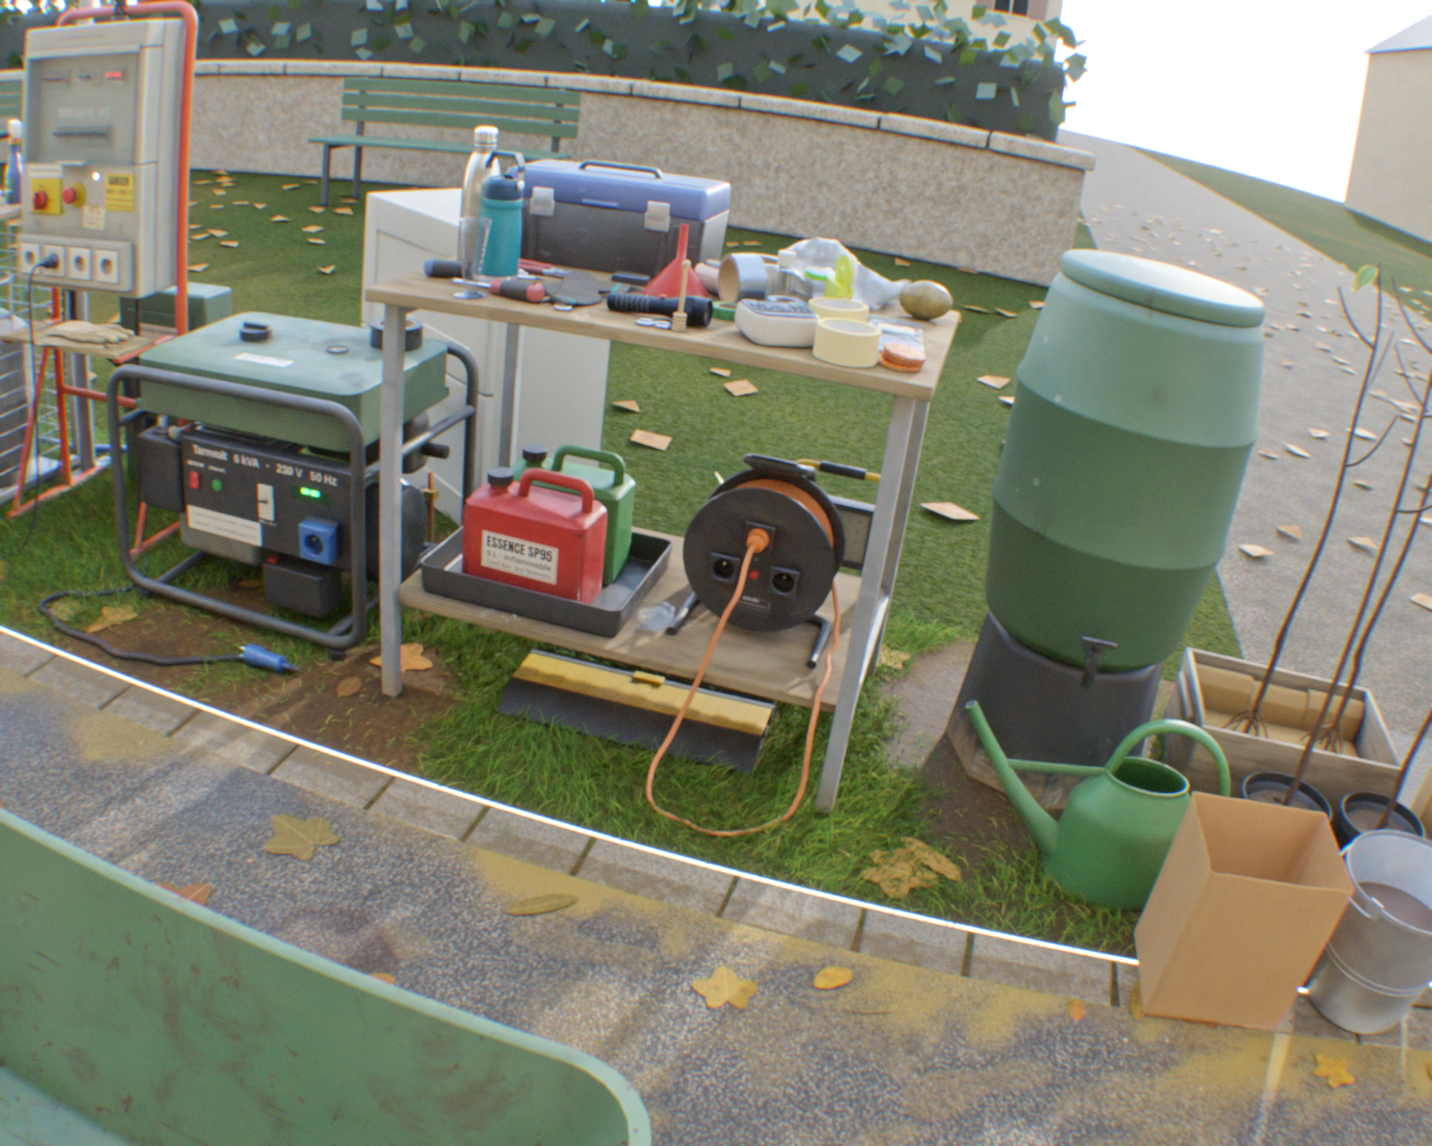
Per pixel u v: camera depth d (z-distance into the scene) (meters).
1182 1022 1.604
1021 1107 1.441
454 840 1.836
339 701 2.147
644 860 1.860
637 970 1.626
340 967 0.818
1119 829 1.792
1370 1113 1.409
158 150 2.263
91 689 2.039
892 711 2.372
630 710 2.184
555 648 2.412
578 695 2.204
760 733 2.163
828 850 1.937
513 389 2.445
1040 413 1.894
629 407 3.920
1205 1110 1.434
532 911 1.706
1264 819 1.666
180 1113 0.839
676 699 2.235
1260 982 1.551
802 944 1.718
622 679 2.273
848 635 2.185
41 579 2.353
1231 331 1.731
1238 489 1.893
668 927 1.720
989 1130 1.400
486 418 2.709
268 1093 0.820
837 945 1.726
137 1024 0.846
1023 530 1.961
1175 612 1.937
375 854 1.772
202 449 2.213
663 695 2.242
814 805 2.050
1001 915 1.820
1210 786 2.089
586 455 2.191
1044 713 2.064
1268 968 1.537
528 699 2.199
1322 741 2.240
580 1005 1.547
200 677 2.142
